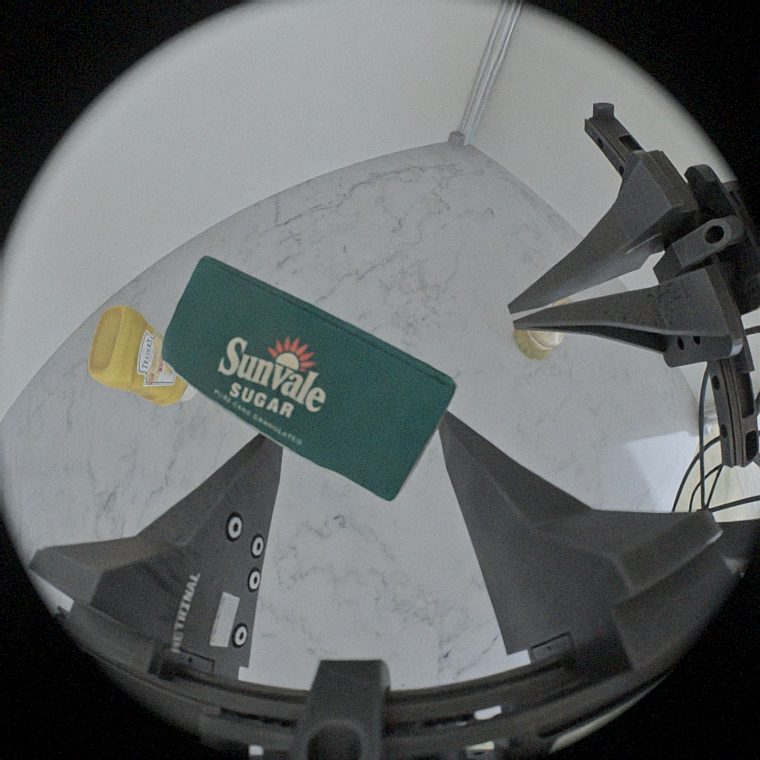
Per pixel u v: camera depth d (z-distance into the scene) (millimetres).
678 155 208
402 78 314
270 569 258
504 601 57
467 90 391
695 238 55
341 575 266
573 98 281
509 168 503
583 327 103
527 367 362
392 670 233
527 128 398
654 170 53
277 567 260
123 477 259
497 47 276
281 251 372
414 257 392
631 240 71
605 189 364
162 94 155
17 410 241
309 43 196
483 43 280
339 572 267
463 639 253
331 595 258
